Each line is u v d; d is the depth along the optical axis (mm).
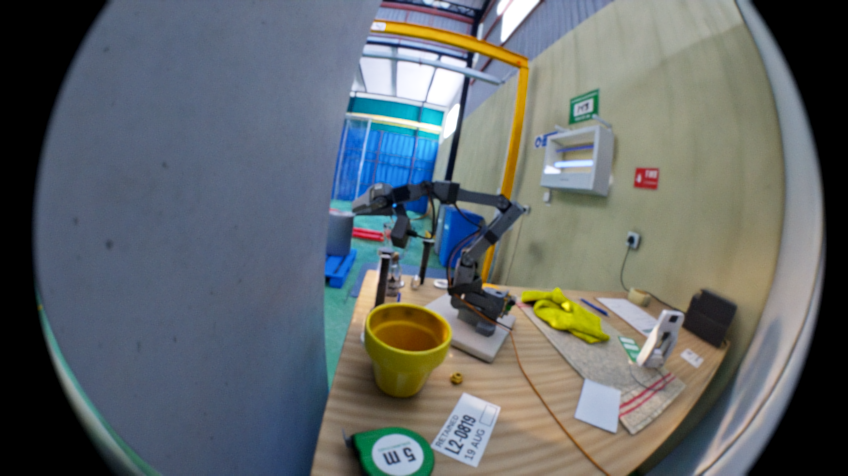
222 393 100
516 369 319
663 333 277
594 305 598
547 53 1994
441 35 2082
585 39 1316
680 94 580
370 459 125
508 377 299
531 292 615
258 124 135
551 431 191
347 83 322
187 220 82
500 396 259
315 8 134
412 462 129
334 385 232
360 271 2790
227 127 100
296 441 229
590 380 277
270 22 91
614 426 170
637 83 899
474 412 228
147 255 51
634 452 116
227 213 122
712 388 270
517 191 2679
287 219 231
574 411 219
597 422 187
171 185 65
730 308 253
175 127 57
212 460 55
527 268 2244
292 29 121
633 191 1063
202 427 63
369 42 5148
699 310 389
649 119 871
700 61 338
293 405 246
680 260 688
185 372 67
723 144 375
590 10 1204
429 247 580
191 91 58
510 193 2578
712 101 369
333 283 2220
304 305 317
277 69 130
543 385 280
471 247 395
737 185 327
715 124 397
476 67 5645
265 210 179
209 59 59
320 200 341
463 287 404
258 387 159
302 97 193
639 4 562
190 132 69
